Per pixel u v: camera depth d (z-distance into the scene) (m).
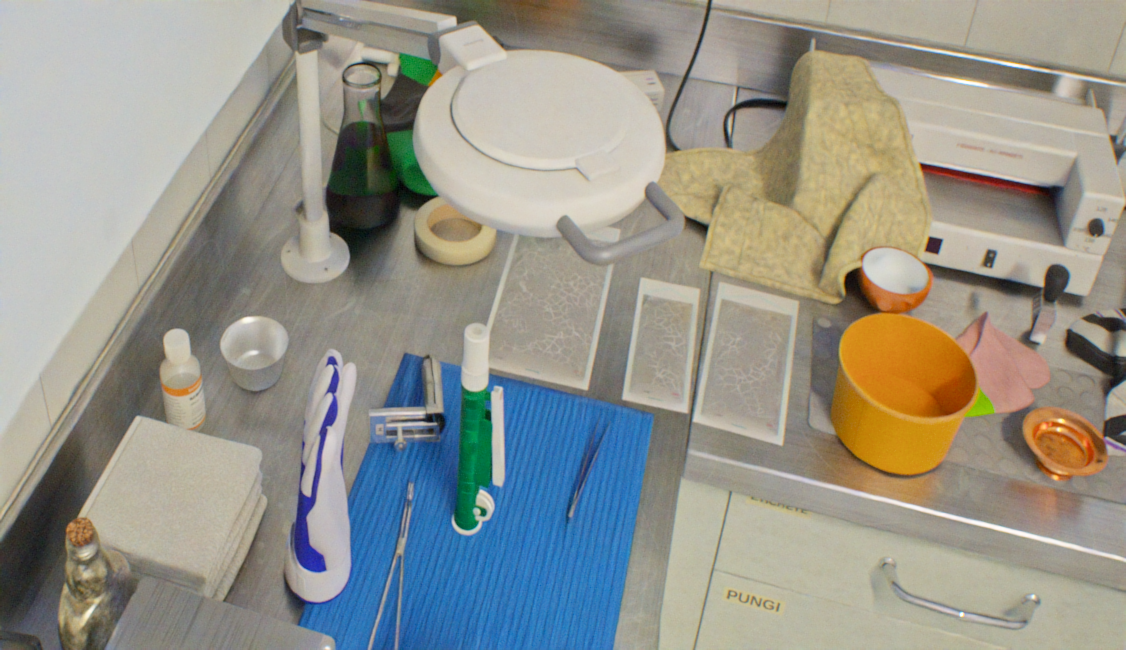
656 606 1.151
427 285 1.489
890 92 1.522
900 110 1.476
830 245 1.487
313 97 1.388
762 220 1.513
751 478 1.282
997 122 1.472
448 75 0.972
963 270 1.493
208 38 0.620
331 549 1.108
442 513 1.233
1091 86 1.619
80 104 0.505
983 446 1.281
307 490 1.052
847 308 1.447
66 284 0.519
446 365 1.385
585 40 1.843
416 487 1.258
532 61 0.965
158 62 0.569
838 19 1.716
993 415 1.313
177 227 1.409
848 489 1.249
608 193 0.860
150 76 0.563
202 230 1.423
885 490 1.246
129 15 0.533
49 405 1.182
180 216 1.412
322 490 1.050
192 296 1.426
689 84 1.806
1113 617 1.263
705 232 1.555
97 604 0.983
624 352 1.400
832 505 1.264
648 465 1.277
